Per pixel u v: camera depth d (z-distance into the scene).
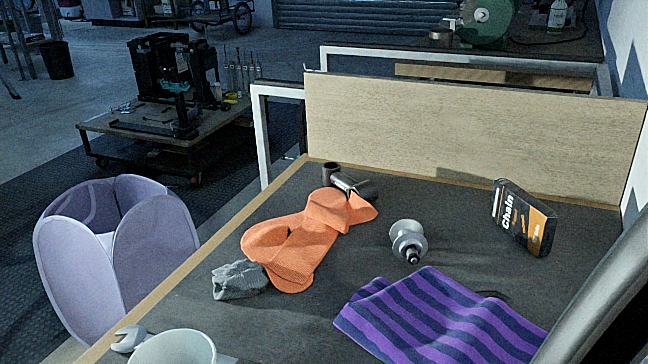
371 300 0.661
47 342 1.782
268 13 6.660
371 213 0.877
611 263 0.198
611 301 0.196
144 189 1.671
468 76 1.544
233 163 3.020
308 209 0.862
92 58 5.532
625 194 0.861
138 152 2.911
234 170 2.933
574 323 0.214
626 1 1.300
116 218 1.804
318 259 0.775
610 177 0.872
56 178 2.935
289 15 6.457
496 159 0.942
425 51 1.459
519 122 0.893
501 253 0.775
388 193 0.954
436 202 0.917
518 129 0.900
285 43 5.810
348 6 6.088
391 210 0.899
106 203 1.742
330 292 0.711
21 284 2.077
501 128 0.911
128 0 7.088
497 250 0.782
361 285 0.722
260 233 0.825
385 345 0.594
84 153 3.238
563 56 1.317
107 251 1.379
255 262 0.741
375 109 0.998
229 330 0.653
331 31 6.300
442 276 0.700
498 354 0.579
